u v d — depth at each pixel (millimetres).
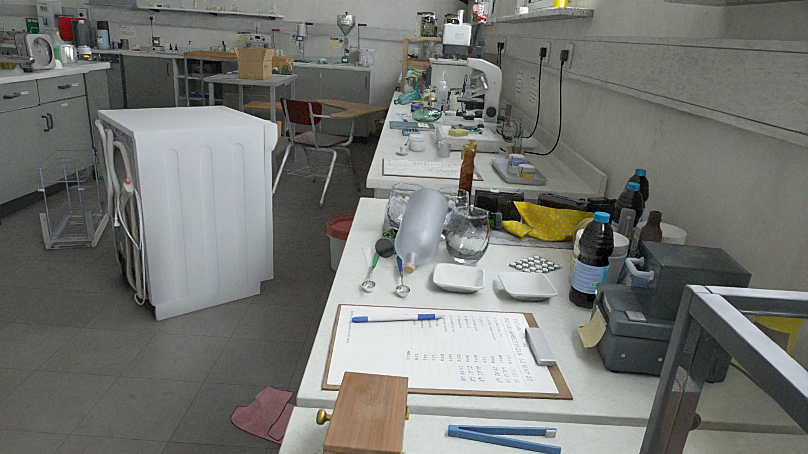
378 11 6779
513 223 1253
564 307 938
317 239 3599
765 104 894
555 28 2449
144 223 2332
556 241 1236
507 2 3781
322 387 678
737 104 973
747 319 252
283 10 6780
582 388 720
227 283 2685
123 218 2496
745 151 1013
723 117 1014
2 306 2521
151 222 2350
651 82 1332
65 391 1993
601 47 1703
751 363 228
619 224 1066
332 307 882
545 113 2533
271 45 6660
